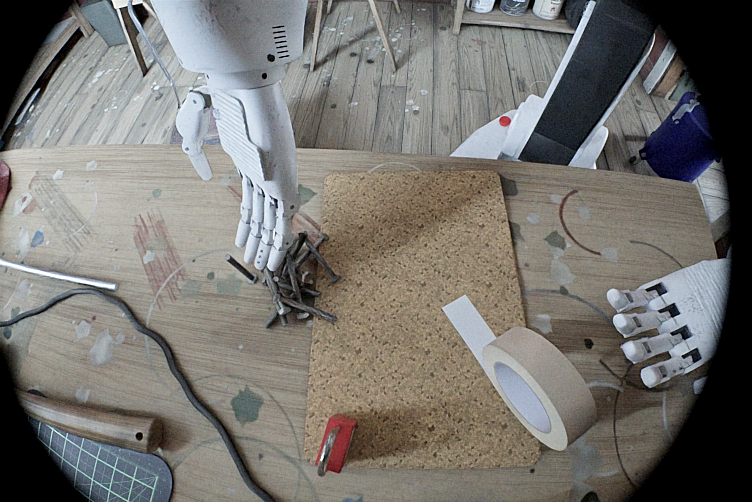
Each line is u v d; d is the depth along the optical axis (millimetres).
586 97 577
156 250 382
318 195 398
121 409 307
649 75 1581
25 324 353
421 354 310
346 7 2098
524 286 333
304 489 271
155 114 1793
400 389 298
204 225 392
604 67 514
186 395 306
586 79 551
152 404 309
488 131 1079
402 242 359
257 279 354
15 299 369
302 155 426
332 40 1943
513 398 271
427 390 296
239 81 193
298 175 413
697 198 360
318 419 292
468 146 1058
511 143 752
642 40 435
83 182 440
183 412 304
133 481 275
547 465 263
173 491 273
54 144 1792
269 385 311
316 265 360
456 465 268
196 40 163
